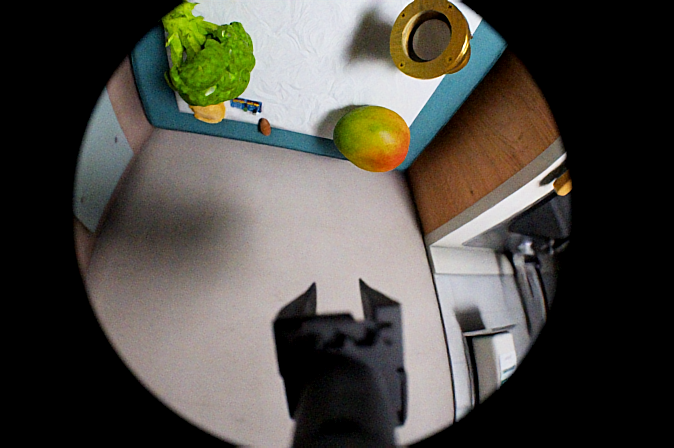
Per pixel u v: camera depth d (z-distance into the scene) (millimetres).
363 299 207
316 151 535
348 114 387
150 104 403
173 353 313
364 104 426
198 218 440
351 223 536
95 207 333
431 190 569
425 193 592
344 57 348
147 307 334
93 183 320
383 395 114
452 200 494
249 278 409
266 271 424
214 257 410
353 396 103
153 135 511
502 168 377
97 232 357
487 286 540
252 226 463
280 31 311
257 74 370
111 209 394
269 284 413
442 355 425
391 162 406
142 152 479
